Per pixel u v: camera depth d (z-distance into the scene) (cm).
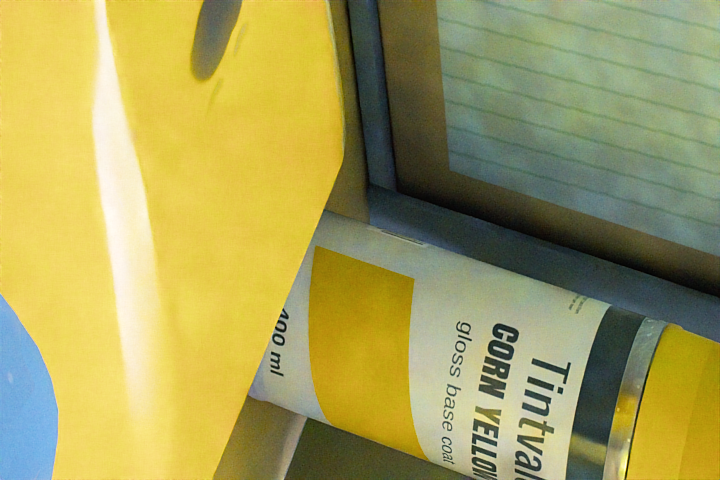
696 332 84.5
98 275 49.2
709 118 76.9
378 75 82.7
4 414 10.5
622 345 72.9
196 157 52.0
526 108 80.9
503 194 85.4
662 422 71.6
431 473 83.1
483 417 73.6
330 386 75.9
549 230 85.7
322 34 59.3
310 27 58.2
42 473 10.9
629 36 75.7
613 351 72.8
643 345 72.9
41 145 46.1
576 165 82.1
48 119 45.7
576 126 80.4
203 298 54.4
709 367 72.3
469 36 79.4
